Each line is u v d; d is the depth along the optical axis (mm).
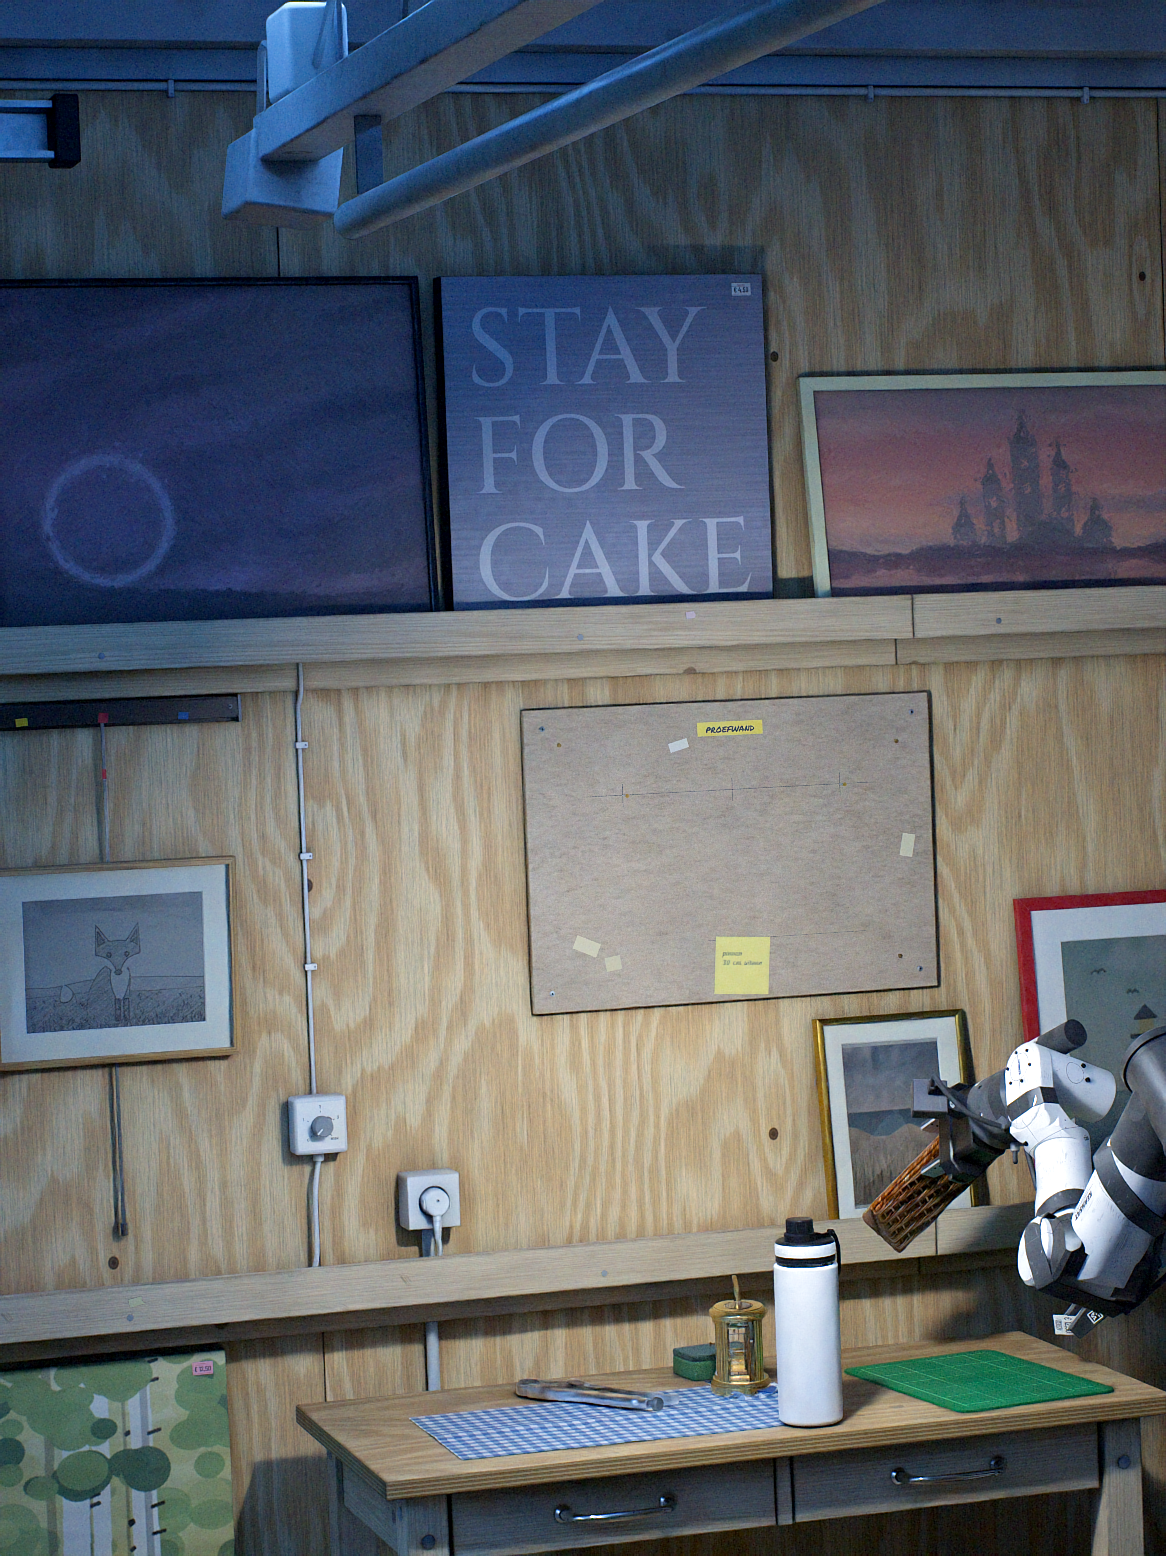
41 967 4523
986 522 4874
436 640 4601
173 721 4587
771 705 4810
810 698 4826
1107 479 4933
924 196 4872
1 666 4439
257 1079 4636
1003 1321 4956
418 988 4696
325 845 4654
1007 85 4897
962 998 4924
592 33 4642
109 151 4544
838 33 4742
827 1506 4345
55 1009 4533
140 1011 4565
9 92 4505
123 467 4532
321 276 4612
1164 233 4979
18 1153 4548
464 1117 4720
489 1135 4731
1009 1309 4958
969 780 4917
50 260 4527
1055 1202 4211
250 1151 4637
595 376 4689
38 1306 4476
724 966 4800
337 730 4654
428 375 4675
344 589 4604
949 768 4908
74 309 4527
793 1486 4333
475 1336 4733
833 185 4833
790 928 4827
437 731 4693
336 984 4664
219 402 4573
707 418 4736
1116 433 4945
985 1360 4662
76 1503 4559
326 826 4653
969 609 4817
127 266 4555
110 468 4527
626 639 4676
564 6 2675
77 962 4536
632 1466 4232
